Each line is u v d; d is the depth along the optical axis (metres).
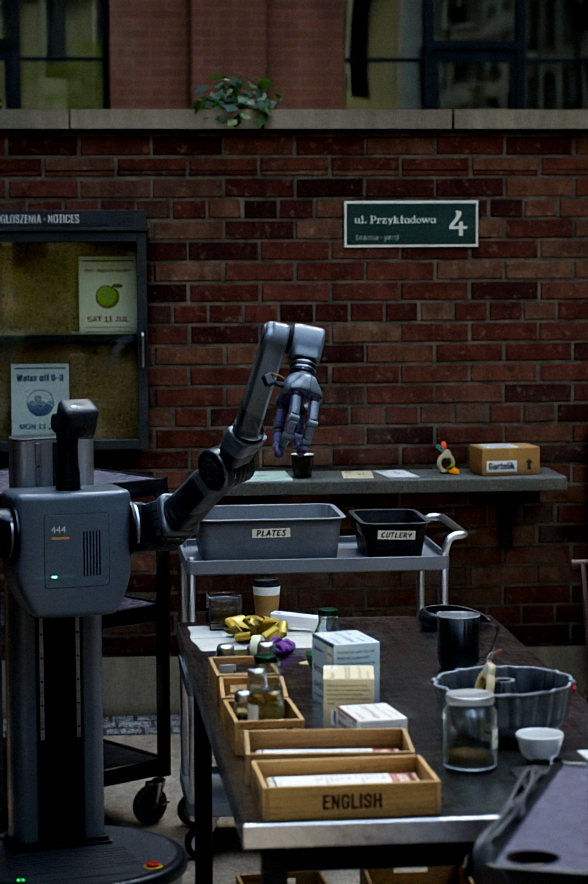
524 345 8.534
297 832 3.602
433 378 8.507
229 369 8.419
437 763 3.987
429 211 8.436
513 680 4.216
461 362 8.518
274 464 8.474
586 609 6.976
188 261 8.366
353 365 8.473
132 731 8.234
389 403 8.503
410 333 8.481
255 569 6.512
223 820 7.039
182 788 6.842
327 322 8.446
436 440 8.537
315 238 8.410
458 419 8.535
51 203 8.287
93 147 8.283
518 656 4.941
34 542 5.505
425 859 3.672
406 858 3.668
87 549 5.540
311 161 8.376
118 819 7.055
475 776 3.894
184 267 8.363
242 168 8.351
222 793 6.765
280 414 5.046
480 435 8.550
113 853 5.735
